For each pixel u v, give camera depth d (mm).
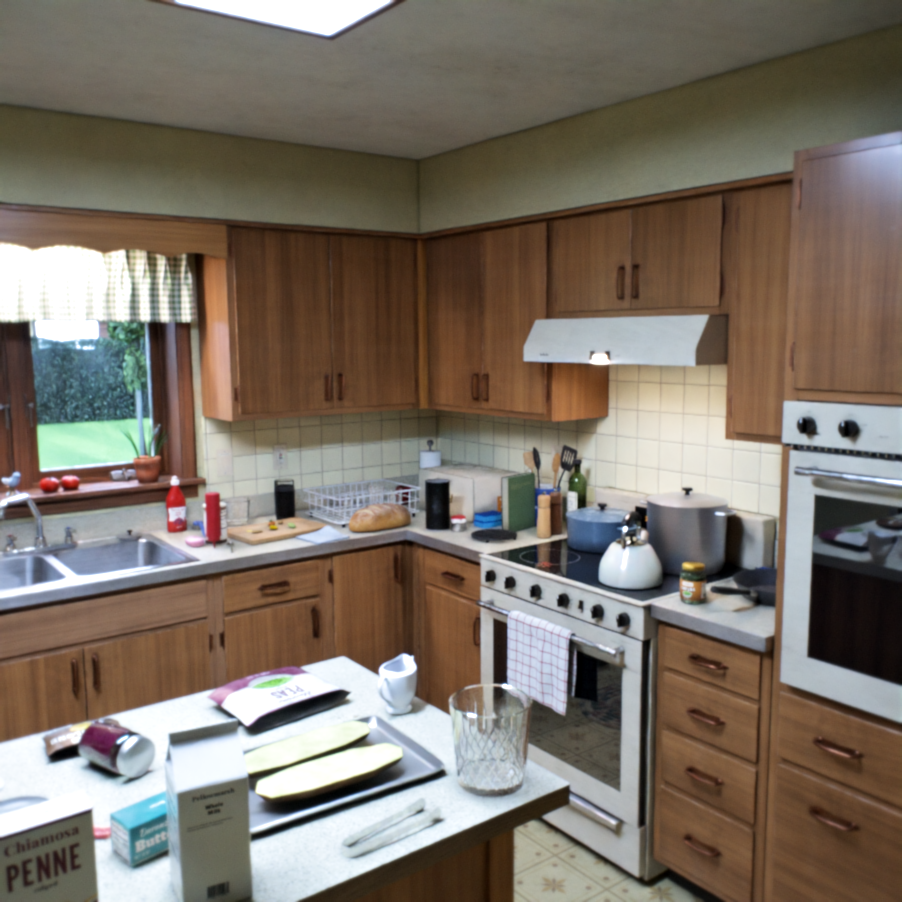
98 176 3018
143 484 3536
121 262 3343
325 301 3630
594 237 3068
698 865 2565
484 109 2956
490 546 3302
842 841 2192
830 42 2302
